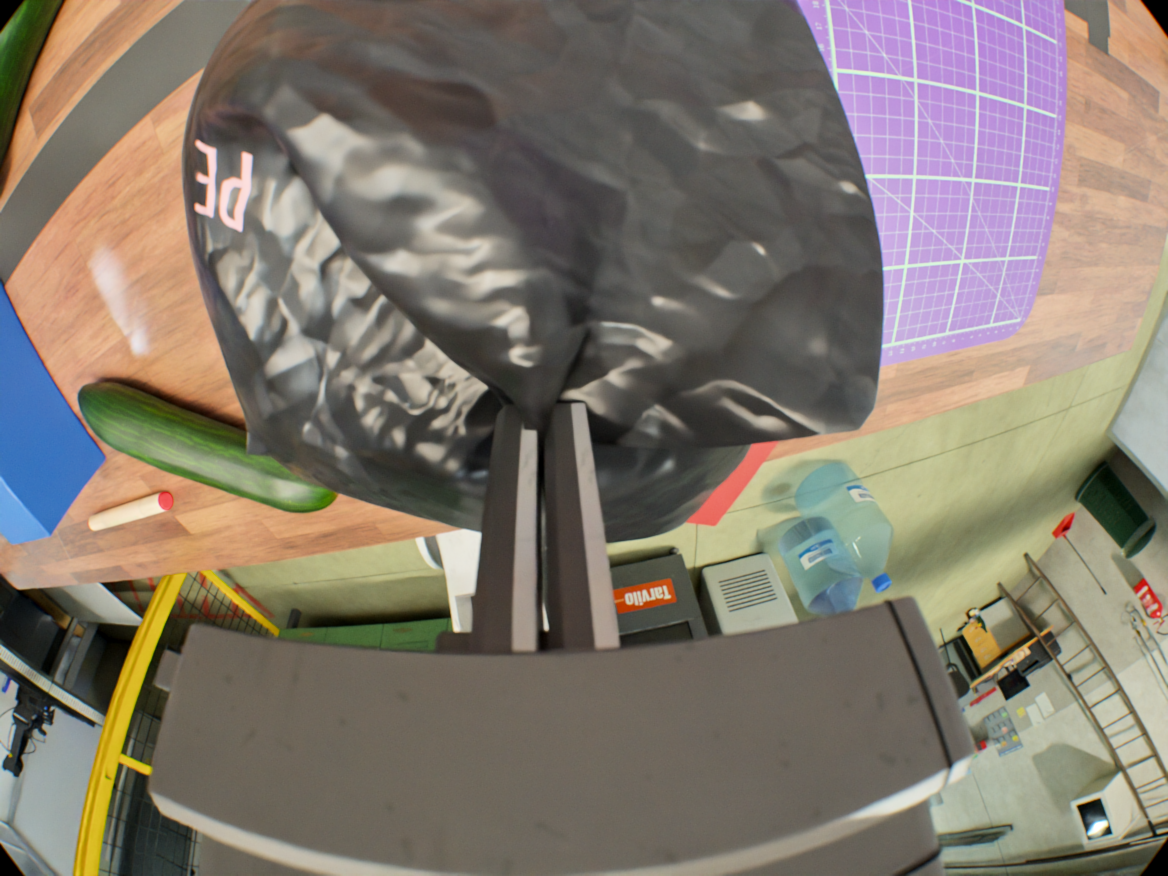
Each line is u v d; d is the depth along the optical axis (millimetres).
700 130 87
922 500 1747
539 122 72
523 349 75
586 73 77
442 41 59
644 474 109
